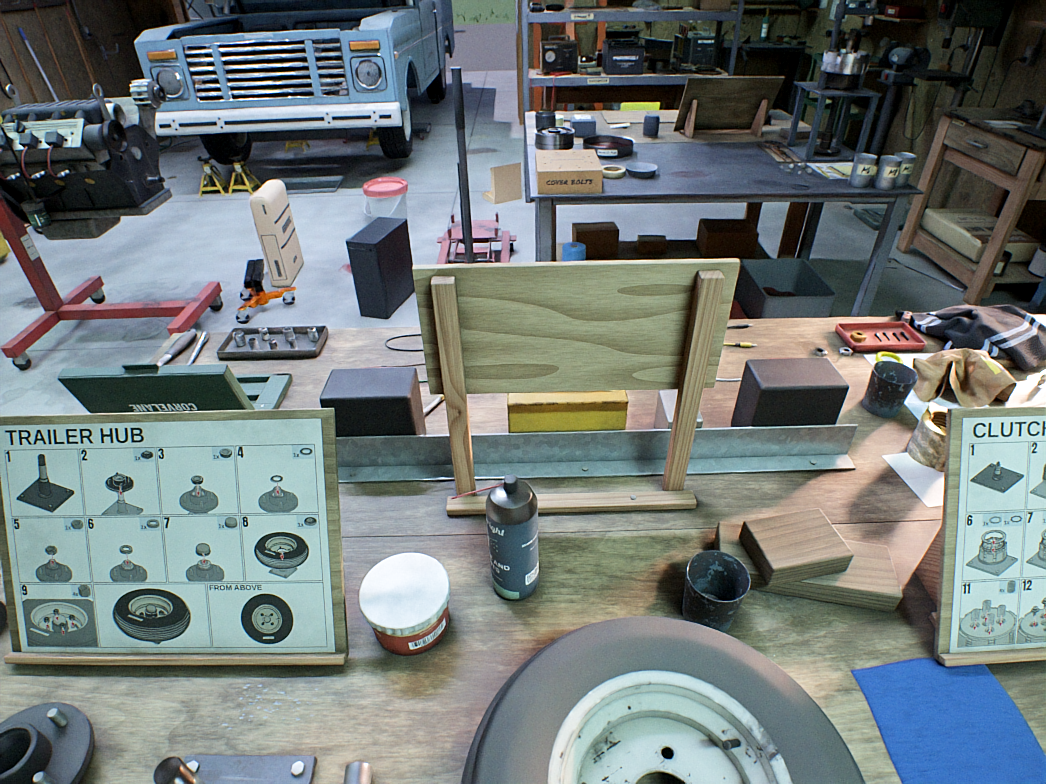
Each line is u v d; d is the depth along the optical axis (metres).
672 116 3.237
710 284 0.747
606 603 0.816
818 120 2.448
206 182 5.094
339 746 0.669
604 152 2.570
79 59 5.381
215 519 0.732
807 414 0.993
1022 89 3.461
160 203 2.774
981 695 0.696
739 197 2.247
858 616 0.790
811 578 0.797
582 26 6.311
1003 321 1.285
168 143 6.658
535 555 0.786
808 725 0.565
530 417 0.986
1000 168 2.989
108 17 5.772
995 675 0.716
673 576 0.850
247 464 0.726
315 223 4.430
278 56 4.388
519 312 0.794
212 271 3.780
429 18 6.284
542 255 2.371
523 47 4.039
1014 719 0.671
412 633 0.727
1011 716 0.674
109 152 2.474
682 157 2.596
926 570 0.818
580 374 0.856
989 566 0.718
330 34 4.315
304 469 0.727
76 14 5.313
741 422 1.056
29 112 2.436
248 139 5.590
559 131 2.621
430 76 6.360
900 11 4.303
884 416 1.126
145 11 6.110
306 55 4.390
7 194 2.530
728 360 1.296
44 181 2.515
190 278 3.704
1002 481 0.709
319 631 0.745
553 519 0.940
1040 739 0.652
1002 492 0.710
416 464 1.038
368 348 1.360
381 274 3.071
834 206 4.568
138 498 0.729
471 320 0.800
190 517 0.732
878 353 1.292
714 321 0.779
